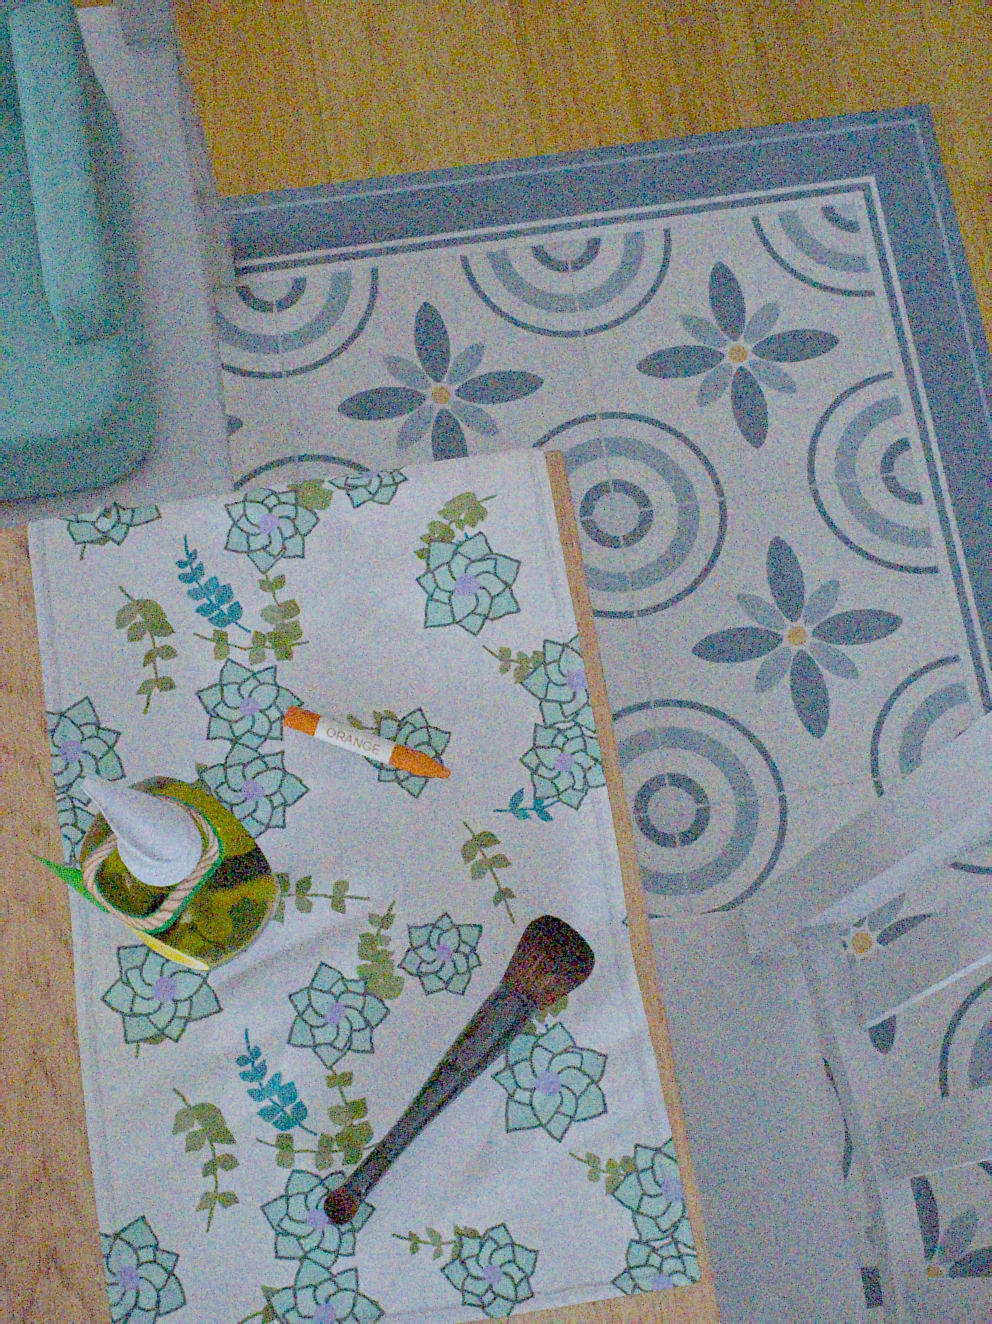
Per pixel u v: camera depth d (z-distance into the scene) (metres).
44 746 1.026
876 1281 1.680
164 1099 0.978
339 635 1.044
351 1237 0.962
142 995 0.992
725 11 2.013
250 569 1.053
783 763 1.801
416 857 1.013
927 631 1.837
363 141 1.967
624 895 1.010
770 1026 1.285
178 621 1.045
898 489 1.874
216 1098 0.979
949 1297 1.065
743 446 1.884
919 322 1.921
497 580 1.054
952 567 1.854
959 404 1.899
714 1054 1.280
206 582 1.051
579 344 1.909
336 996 0.993
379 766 1.025
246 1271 0.957
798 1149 1.264
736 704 1.815
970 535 1.863
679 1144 0.977
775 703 1.816
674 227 1.945
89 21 1.477
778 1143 1.265
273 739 1.028
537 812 1.020
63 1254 0.959
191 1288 0.955
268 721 1.031
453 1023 0.991
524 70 1.991
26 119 1.285
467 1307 0.954
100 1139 0.973
